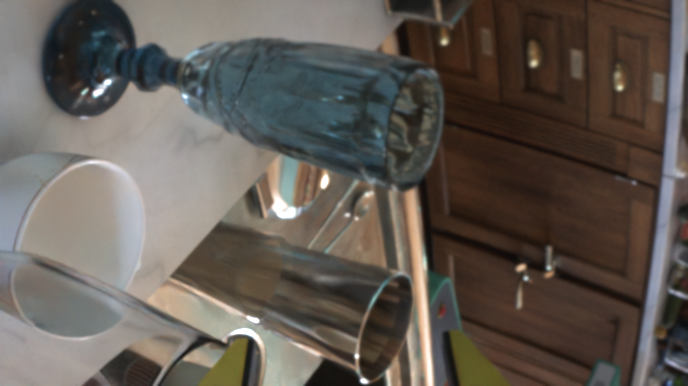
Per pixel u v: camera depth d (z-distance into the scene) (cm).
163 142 57.3
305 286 78.8
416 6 70.2
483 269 289.3
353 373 78.0
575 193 237.4
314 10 63.9
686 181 225.5
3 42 45.5
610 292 256.4
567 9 194.4
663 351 281.5
